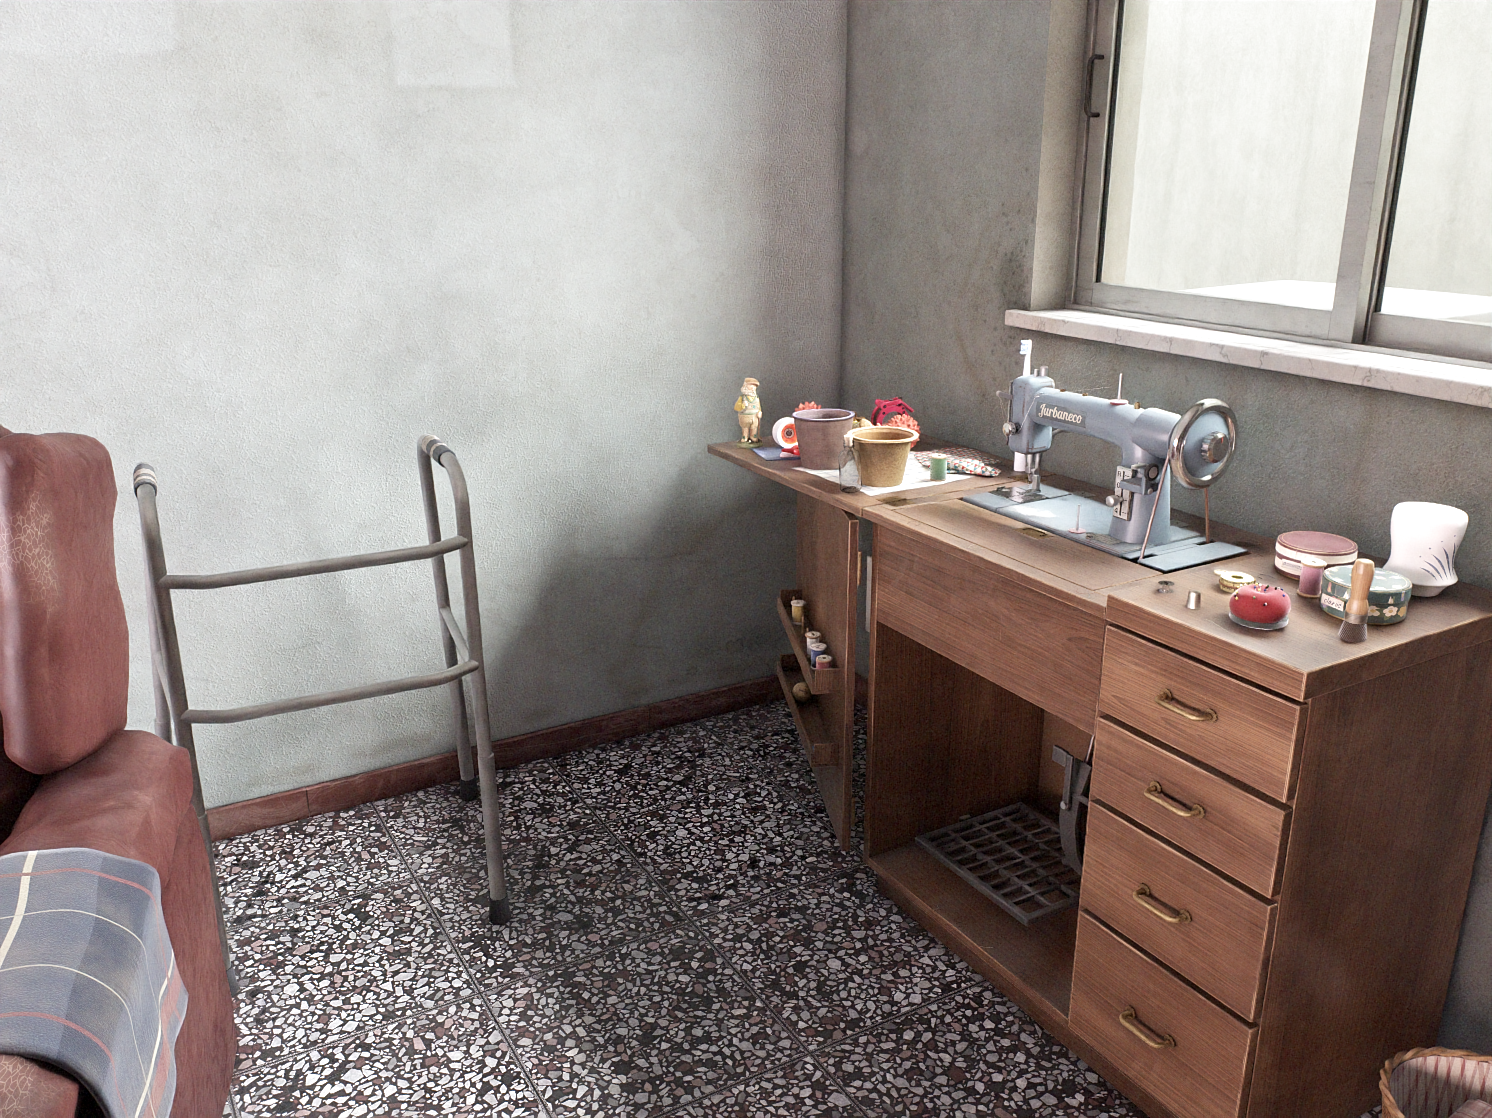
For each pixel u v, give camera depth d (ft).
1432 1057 5.462
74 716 4.833
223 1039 5.703
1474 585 5.419
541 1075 6.160
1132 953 5.582
